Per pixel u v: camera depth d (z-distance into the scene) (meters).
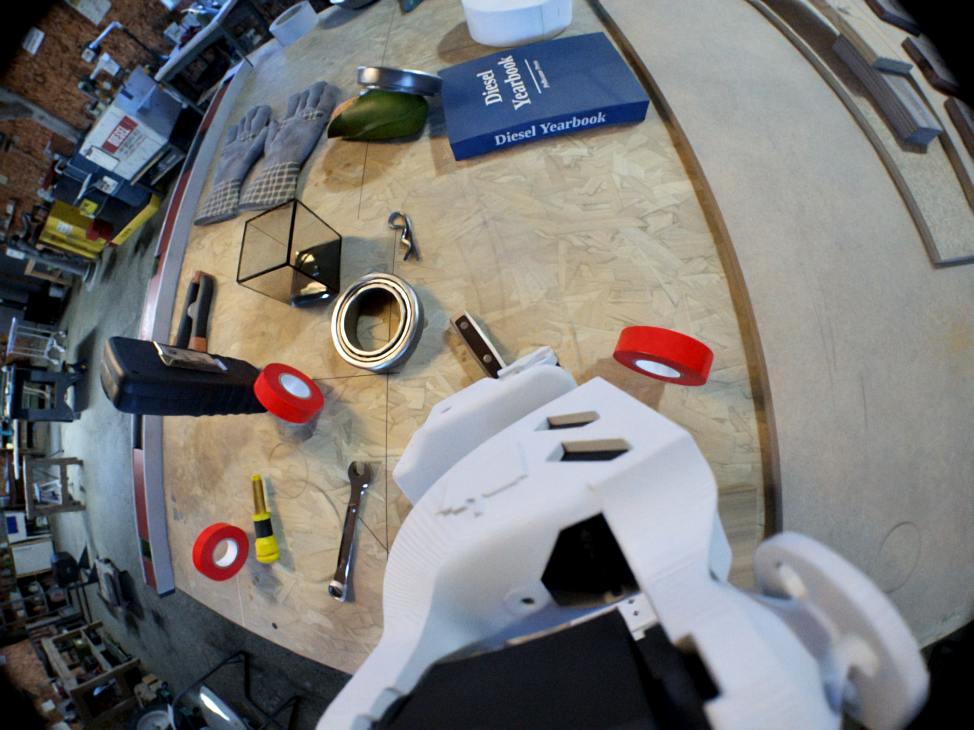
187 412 0.215
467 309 0.278
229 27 1.436
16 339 2.953
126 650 1.899
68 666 1.420
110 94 1.455
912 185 0.148
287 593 0.291
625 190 0.254
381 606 0.262
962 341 0.129
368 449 0.285
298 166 0.352
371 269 0.310
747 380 0.210
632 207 0.251
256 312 0.350
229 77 0.473
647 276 0.241
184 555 0.347
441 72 0.299
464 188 0.295
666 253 0.239
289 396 0.253
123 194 2.077
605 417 0.055
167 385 0.190
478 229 0.285
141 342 0.207
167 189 2.370
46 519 2.901
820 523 0.167
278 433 0.317
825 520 0.166
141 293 2.183
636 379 0.234
